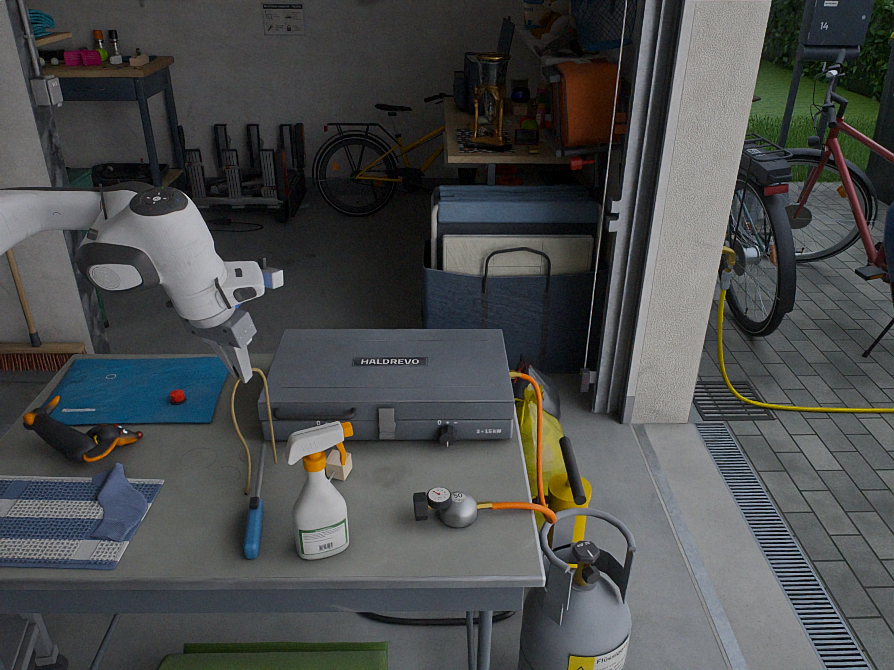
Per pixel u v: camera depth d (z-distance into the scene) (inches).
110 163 185.08
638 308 94.61
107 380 60.42
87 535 45.11
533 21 138.38
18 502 47.67
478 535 45.67
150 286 38.28
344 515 43.20
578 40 116.67
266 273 43.64
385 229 172.39
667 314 95.30
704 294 94.00
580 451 97.95
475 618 72.81
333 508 42.46
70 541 44.64
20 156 95.21
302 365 56.17
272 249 160.72
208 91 182.03
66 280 103.91
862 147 243.48
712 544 82.90
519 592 43.91
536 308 109.42
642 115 85.42
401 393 52.83
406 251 160.32
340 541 43.71
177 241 36.74
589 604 57.12
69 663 68.33
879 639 71.48
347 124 170.63
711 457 97.00
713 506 88.53
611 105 95.23
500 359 57.24
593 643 56.21
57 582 42.10
